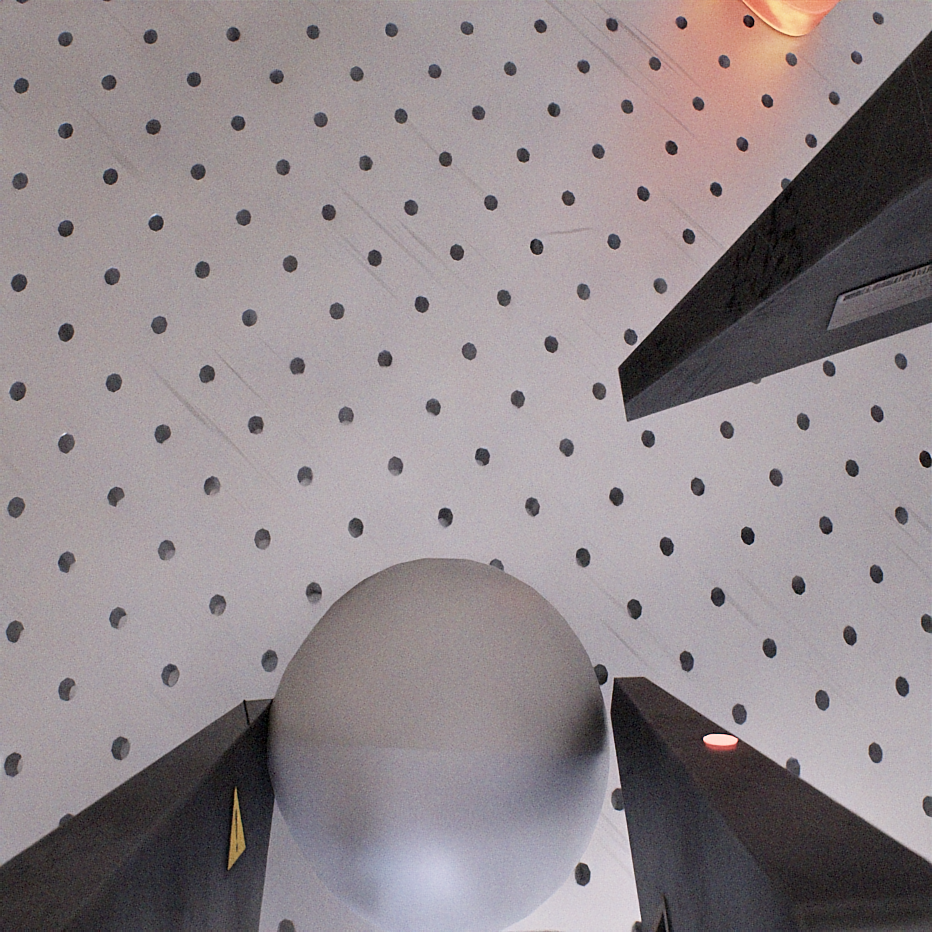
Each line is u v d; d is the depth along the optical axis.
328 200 0.351
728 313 0.149
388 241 0.350
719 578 0.332
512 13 0.387
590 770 0.168
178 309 0.331
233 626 0.304
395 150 0.361
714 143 0.383
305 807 0.157
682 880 0.121
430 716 0.152
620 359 0.350
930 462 0.358
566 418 0.340
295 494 0.319
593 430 0.341
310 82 0.364
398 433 0.330
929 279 0.148
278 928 0.287
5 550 0.300
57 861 0.100
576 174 0.370
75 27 0.356
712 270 0.152
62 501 0.307
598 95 0.382
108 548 0.305
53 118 0.345
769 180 0.382
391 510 0.322
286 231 0.345
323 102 0.363
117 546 0.305
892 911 0.078
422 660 0.156
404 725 0.152
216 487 0.327
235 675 0.300
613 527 0.331
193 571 0.307
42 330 0.322
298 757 0.157
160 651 0.298
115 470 0.312
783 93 0.396
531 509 0.341
